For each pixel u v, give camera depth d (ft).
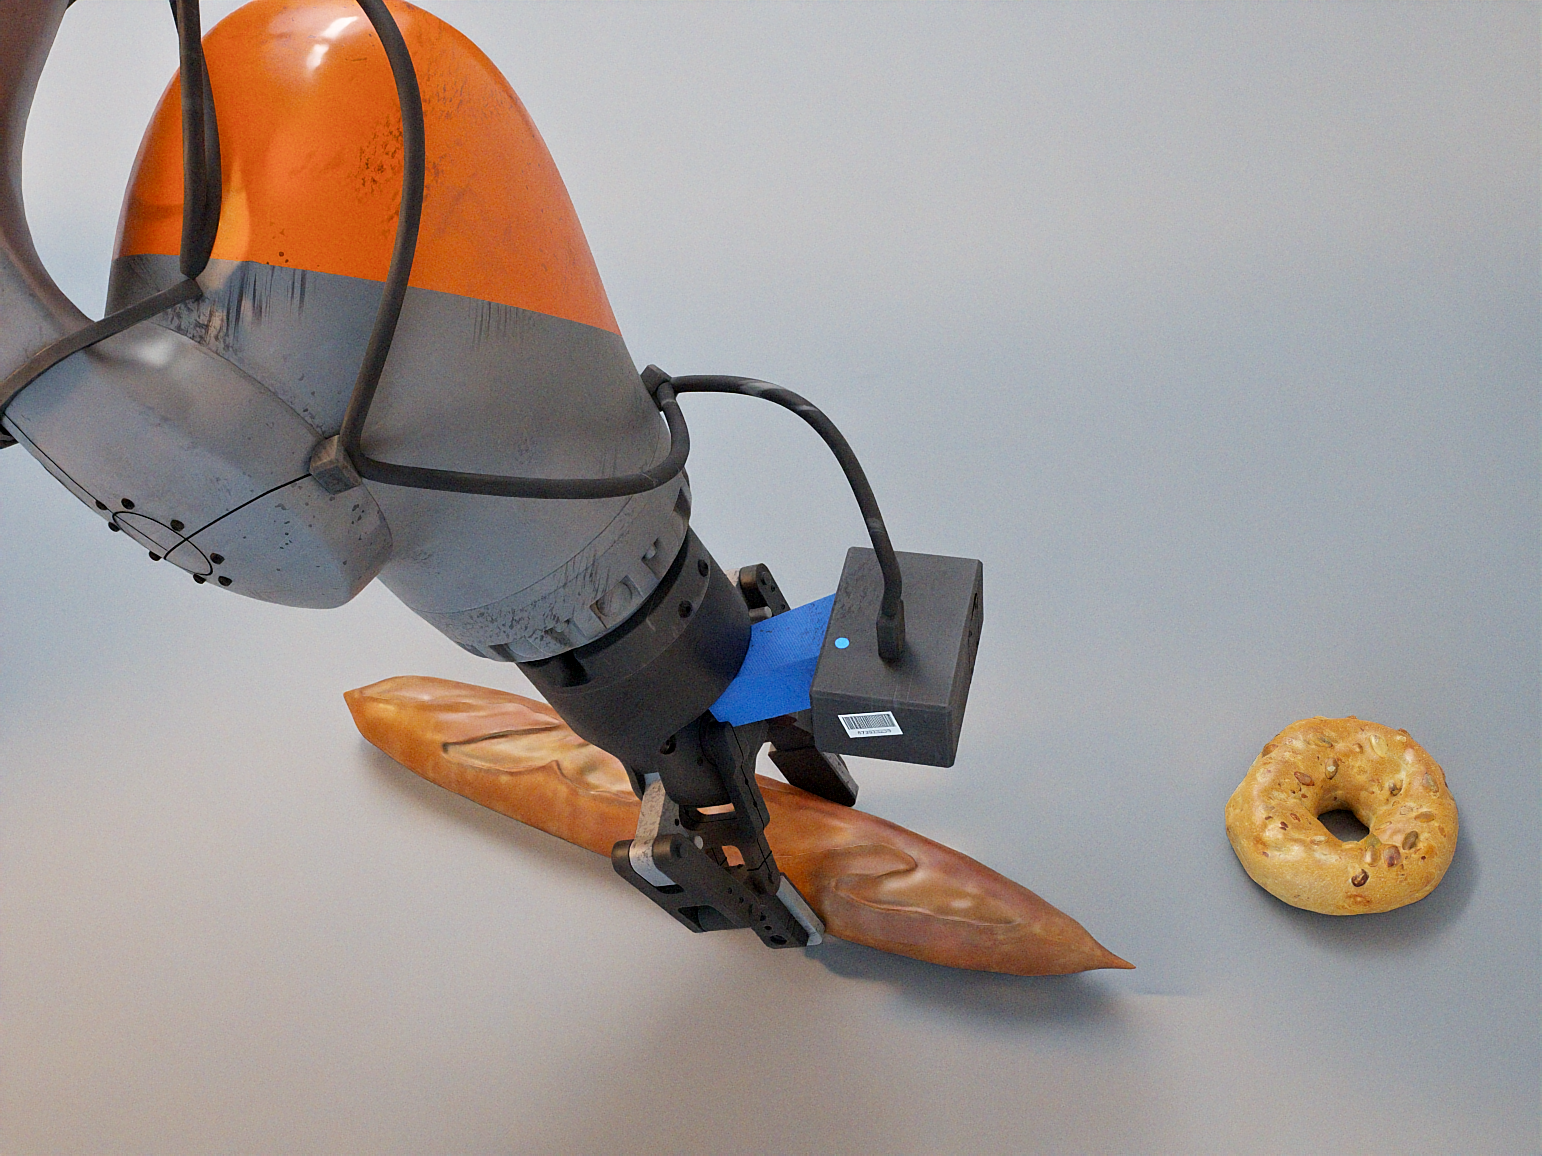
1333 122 3.541
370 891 2.529
